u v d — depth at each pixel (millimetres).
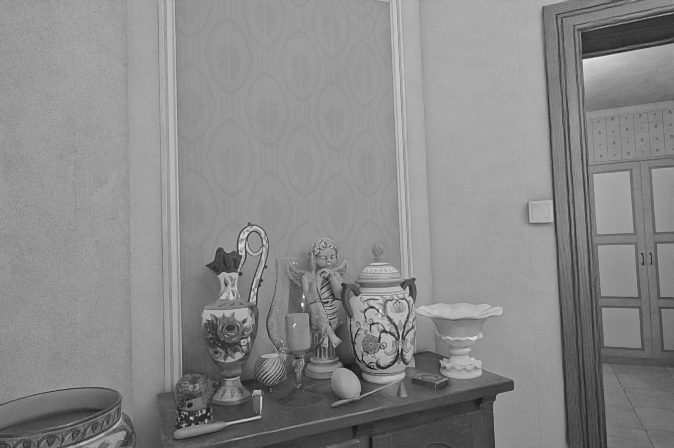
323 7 1716
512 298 1711
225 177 1527
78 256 1237
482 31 1785
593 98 4546
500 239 1736
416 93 1868
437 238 1839
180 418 1105
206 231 1491
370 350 1380
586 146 1610
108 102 1351
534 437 1666
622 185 4450
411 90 1859
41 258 1145
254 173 1568
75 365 1212
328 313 1468
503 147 1740
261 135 1587
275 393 1347
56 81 1206
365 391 1335
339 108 1718
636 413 3218
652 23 1589
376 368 1390
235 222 1531
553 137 1648
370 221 1744
